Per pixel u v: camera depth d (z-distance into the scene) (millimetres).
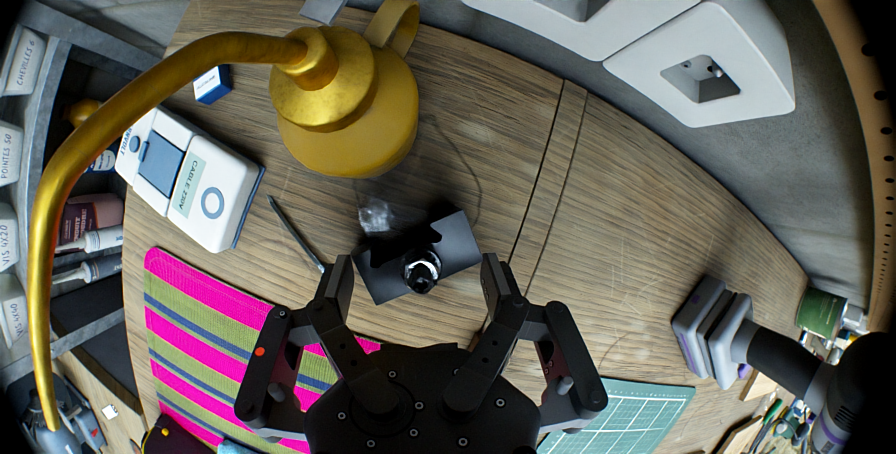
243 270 194
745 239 234
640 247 218
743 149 156
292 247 196
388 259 168
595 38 96
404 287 165
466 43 190
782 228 229
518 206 205
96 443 233
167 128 149
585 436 234
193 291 189
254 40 50
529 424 78
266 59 58
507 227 206
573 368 96
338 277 142
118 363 344
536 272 212
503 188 203
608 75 182
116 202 475
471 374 89
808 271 284
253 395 79
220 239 165
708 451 296
